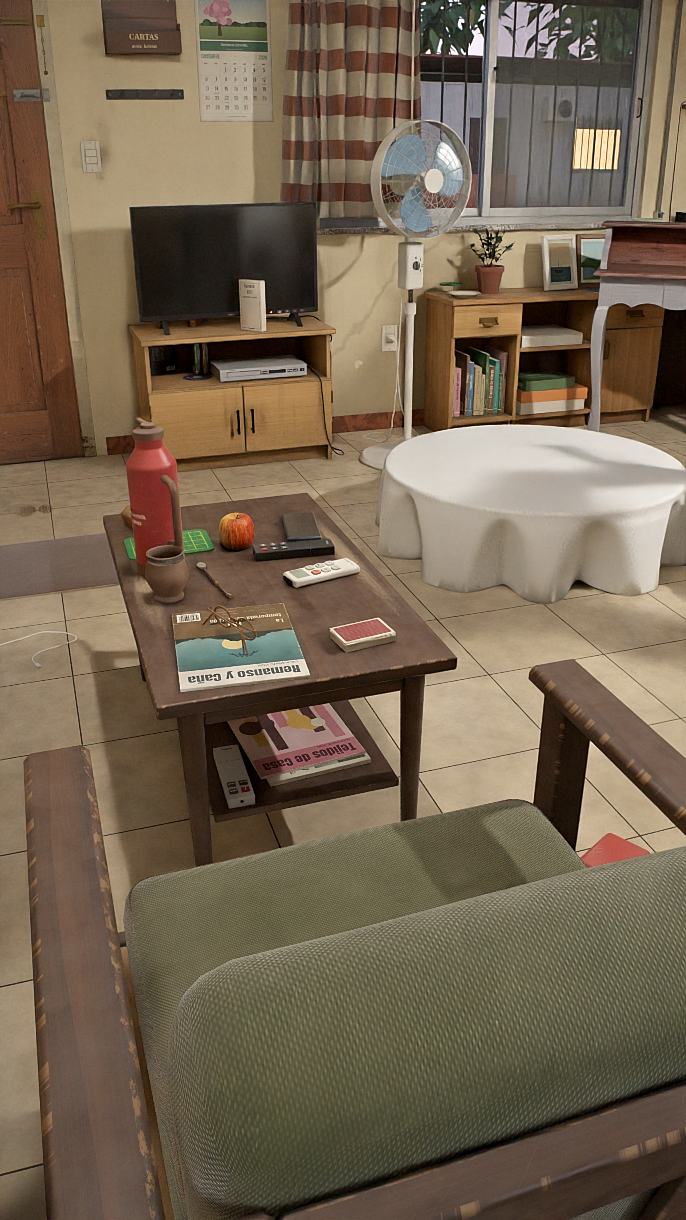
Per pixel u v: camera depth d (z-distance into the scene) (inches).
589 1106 16.49
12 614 105.89
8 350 150.57
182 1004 17.33
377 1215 14.70
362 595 70.41
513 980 17.24
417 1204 14.86
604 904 18.76
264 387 149.39
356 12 138.26
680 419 182.09
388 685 63.21
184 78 142.04
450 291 167.73
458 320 158.96
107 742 82.57
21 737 83.32
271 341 162.41
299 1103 15.34
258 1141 14.99
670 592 109.95
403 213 137.67
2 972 58.97
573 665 49.28
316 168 146.91
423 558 112.70
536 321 176.26
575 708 45.68
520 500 108.11
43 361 152.68
